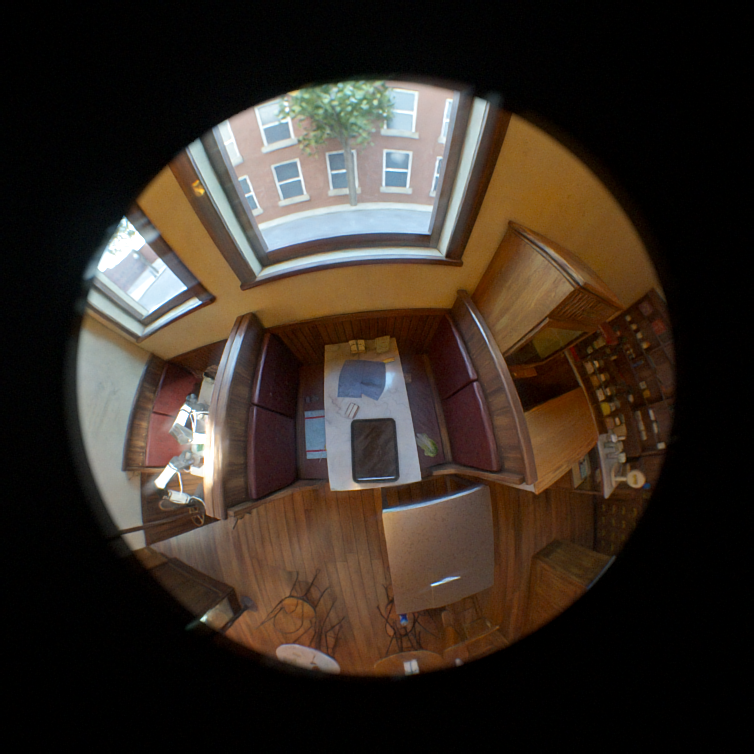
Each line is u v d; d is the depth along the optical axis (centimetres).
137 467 42.9
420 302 97.1
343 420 103.0
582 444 73.2
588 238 32.0
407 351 156.4
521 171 20.6
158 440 68.5
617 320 92.2
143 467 48.5
